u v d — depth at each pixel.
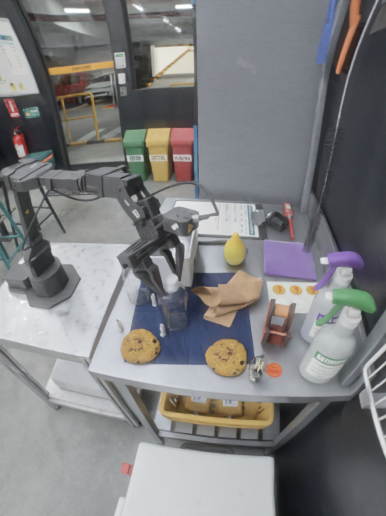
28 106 2.789
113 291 0.827
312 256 0.767
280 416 1.059
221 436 0.916
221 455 0.681
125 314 0.626
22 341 0.669
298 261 0.745
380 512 0.349
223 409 0.970
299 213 0.968
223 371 0.501
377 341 0.361
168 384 0.496
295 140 0.868
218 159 0.965
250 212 0.958
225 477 0.629
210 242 0.818
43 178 0.499
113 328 0.595
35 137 3.075
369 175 0.485
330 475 0.493
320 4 0.595
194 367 0.524
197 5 0.625
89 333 0.705
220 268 0.744
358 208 0.549
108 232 2.299
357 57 0.511
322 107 0.699
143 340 0.548
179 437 0.916
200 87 0.790
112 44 2.283
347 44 0.454
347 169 0.606
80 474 0.929
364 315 0.489
